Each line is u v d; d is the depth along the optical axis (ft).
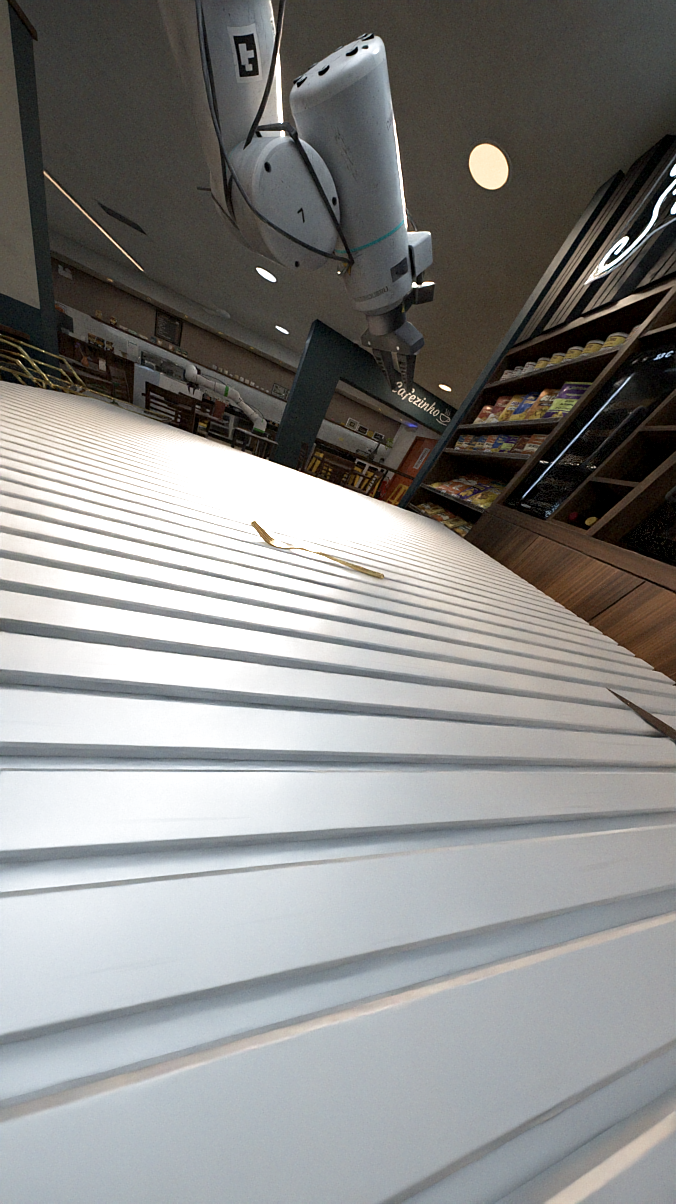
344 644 0.765
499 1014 0.281
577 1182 0.223
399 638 0.853
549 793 0.542
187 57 0.912
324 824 0.369
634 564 2.337
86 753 0.362
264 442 13.023
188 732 0.409
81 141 7.929
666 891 0.489
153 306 19.316
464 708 0.674
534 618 1.554
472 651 0.947
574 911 0.413
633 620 2.215
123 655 0.480
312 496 2.430
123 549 0.752
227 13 0.844
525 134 4.151
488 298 7.671
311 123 0.939
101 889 0.262
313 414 16.061
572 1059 0.272
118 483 1.143
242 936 0.267
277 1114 0.204
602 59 3.264
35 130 4.261
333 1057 0.230
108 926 0.247
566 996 0.309
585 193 4.559
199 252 11.508
